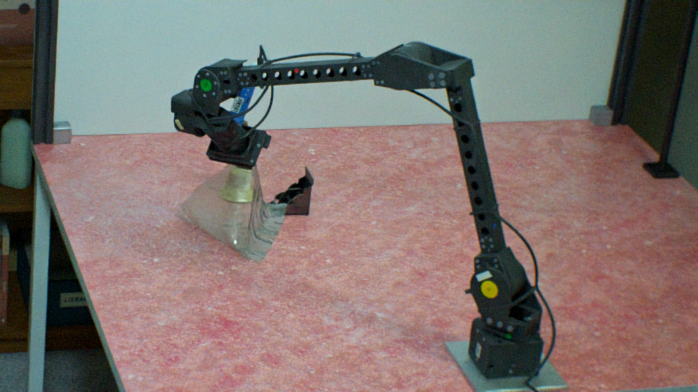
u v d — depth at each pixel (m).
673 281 3.486
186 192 3.666
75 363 4.644
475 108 3.031
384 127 4.038
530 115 4.128
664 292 3.443
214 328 3.190
